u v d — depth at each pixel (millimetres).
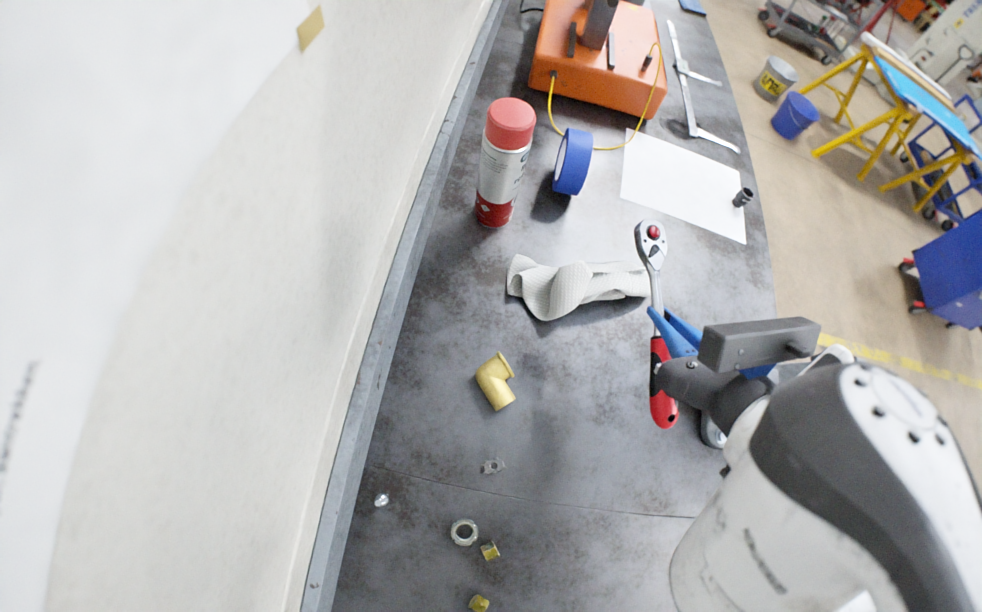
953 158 1614
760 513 127
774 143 2168
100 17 70
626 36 769
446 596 445
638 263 657
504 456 525
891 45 3888
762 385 261
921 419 91
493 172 522
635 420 556
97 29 70
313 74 207
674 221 700
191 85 118
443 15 444
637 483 520
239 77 144
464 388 557
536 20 929
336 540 409
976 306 1374
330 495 408
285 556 305
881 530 76
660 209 707
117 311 109
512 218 670
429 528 480
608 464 529
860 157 2306
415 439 524
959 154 1573
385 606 432
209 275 164
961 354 1703
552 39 730
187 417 160
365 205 368
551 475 519
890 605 64
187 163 130
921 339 1708
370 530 472
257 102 165
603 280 572
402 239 538
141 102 98
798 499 109
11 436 66
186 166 130
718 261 676
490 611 440
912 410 95
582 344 595
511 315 604
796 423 121
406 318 589
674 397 309
